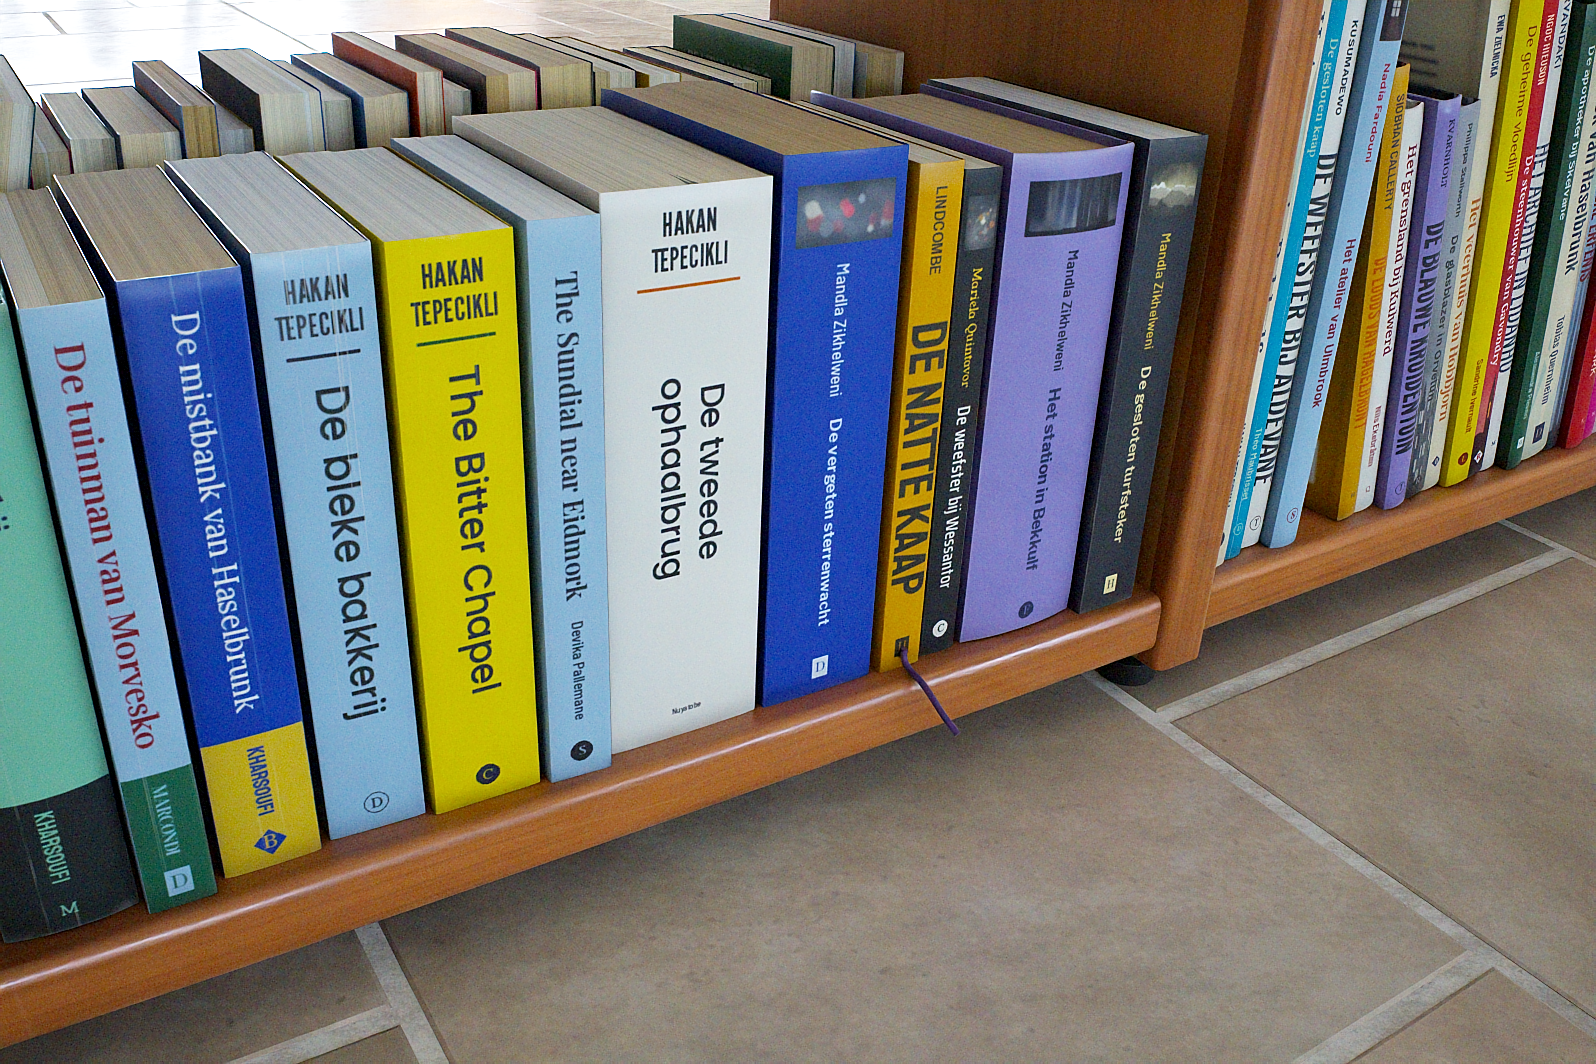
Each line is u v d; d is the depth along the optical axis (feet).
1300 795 1.813
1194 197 1.650
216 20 7.949
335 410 1.198
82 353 1.043
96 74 6.231
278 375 1.161
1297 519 2.053
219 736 1.255
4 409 1.041
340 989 1.438
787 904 1.589
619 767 1.510
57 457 1.064
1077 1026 1.441
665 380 1.369
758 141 1.399
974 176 1.479
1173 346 1.739
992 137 1.629
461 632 1.348
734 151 1.416
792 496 1.516
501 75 1.794
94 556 1.110
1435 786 1.841
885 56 2.104
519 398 1.283
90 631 1.133
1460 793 1.829
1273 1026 1.450
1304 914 1.608
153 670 1.176
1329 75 1.710
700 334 1.370
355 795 1.369
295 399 1.176
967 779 1.816
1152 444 1.792
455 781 1.416
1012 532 1.718
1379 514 2.178
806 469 1.511
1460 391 2.186
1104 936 1.563
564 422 1.307
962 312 1.547
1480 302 2.105
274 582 1.226
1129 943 1.555
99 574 1.118
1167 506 1.861
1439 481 2.284
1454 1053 1.422
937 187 1.448
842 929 1.556
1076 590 1.847
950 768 1.836
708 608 1.518
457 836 1.406
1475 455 2.291
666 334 1.348
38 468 1.077
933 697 1.671
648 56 2.197
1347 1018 1.463
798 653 1.617
